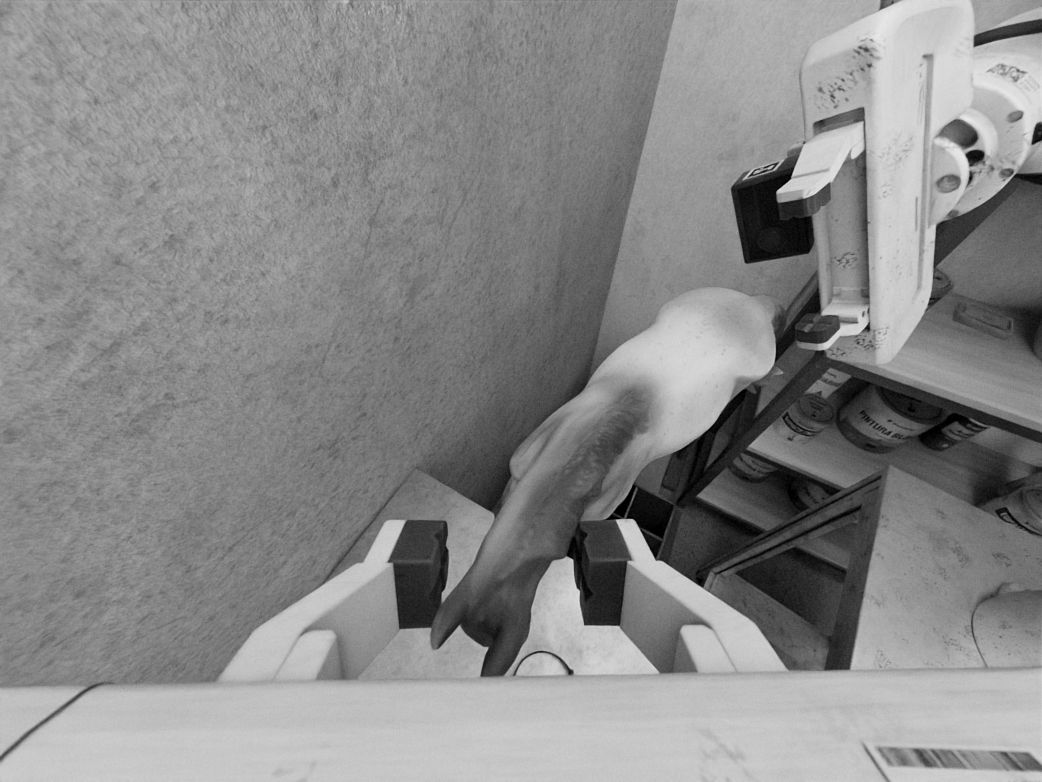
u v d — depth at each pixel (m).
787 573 1.338
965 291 0.838
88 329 0.193
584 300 1.065
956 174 0.218
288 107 0.230
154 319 0.215
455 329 0.511
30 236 0.164
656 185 0.999
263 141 0.226
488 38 0.349
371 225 0.320
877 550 0.564
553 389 1.183
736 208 0.302
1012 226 0.733
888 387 0.740
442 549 0.092
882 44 0.172
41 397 0.188
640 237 1.122
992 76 0.221
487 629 0.080
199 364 0.246
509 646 0.076
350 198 0.292
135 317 0.207
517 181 0.495
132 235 0.193
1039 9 0.266
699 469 1.431
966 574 0.547
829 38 0.186
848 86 0.187
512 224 0.530
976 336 0.770
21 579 0.210
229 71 0.199
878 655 0.488
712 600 0.070
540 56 0.428
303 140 0.245
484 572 0.083
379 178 0.308
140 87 0.174
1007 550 0.567
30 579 0.214
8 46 0.141
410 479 0.553
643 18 0.632
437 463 0.640
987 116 0.223
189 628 0.326
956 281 0.833
